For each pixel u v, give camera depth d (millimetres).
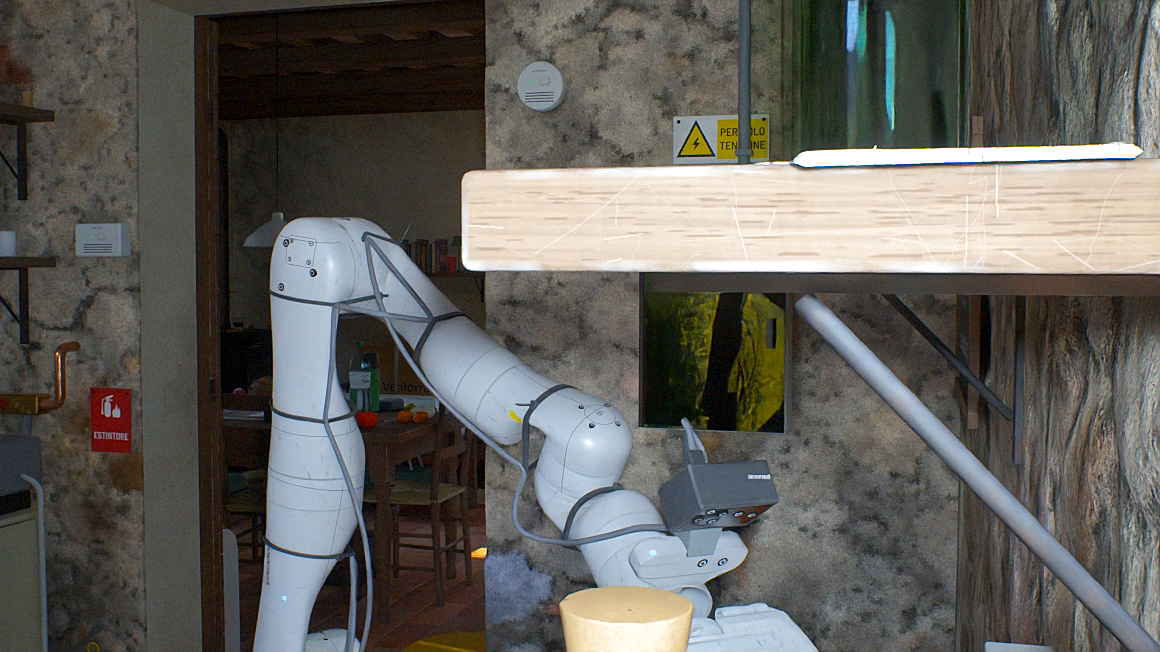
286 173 8540
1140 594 529
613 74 2461
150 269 2857
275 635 1109
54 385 2888
